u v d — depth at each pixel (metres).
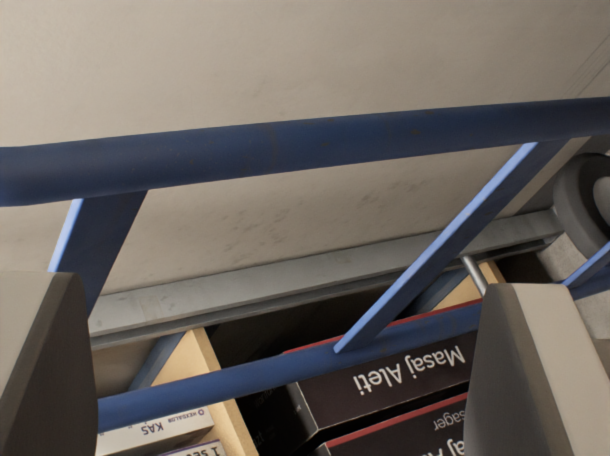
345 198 1.042
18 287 0.077
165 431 1.017
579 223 1.111
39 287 0.077
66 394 0.078
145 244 0.930
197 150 0.402
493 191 0.605
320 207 1.034
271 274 1.091
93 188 0.378
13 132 0.678
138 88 0.701
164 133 0.400
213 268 1.053
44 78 0.640
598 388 0.067
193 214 0.919
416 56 0.838
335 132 0.445
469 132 0.496
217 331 1.237
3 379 0.066
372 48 0.794
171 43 0.671
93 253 0.444
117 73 0.673
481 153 1.098
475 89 0.945
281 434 1.144
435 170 1.083
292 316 1.315
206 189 0.886
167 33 0.659
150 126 0.753
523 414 0.069
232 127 0.419
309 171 0.946
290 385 1.110
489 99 0.980
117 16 0.619
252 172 0.425
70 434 0.079
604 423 0.063
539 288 0.080
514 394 0.072
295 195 0.981
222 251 1.024
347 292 1.181
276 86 0.782
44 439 0.070
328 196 1.018
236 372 0.733
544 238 1.413
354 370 1.142
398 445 1.105
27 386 0.066
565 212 1.128
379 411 1.129
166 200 0.871
